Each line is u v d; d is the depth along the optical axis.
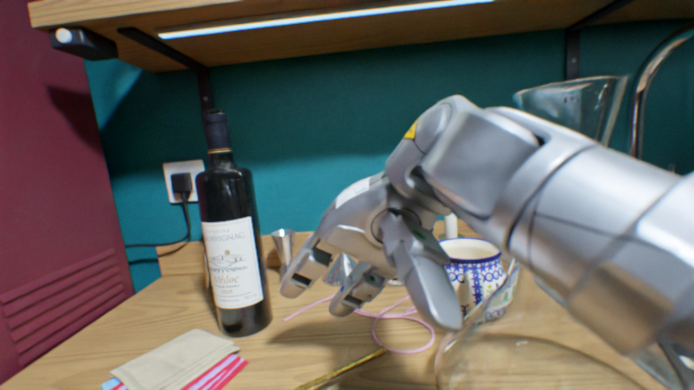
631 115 0.497
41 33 0.467
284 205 0.646
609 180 0.103
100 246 0.541
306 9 0.399
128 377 0.328
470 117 0.145
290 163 0.631
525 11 0.474
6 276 0.393
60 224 0.472
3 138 0.403
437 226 0.629
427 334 0.377
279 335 0.405
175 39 0.454
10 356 0.387
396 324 0.405
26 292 0.413
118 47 0.462
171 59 0.538
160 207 0.655
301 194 0.641
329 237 0.239
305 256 0.267
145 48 0.477
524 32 0.576
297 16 0.402
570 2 0.455
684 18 0.562
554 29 0.573
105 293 0.543
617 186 0.101
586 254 0.102
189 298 0.543
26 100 0.437
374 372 0.322
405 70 0.594
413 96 0.601
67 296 0.470
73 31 0.381
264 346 0.385
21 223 0.417
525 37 0.577
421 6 0.403
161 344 0.410
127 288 0.594
